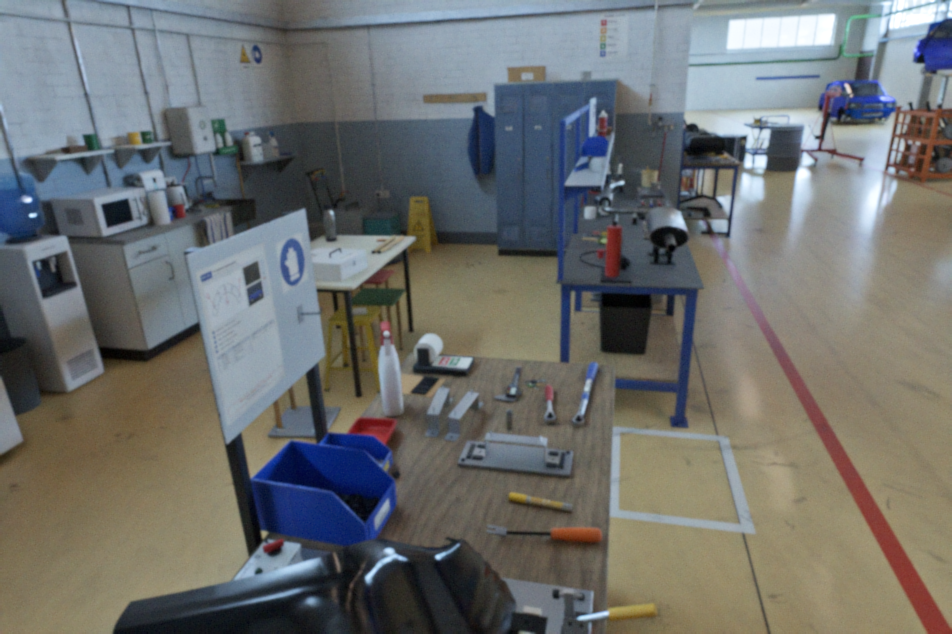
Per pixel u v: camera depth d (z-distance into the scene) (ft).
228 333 3.603
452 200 23.312
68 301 12.610
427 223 22.704
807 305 16.124
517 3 20.364
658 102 20.448
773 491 8.948
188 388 12.826
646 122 20.754
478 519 4.202
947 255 19.997
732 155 42.505
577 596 2.968
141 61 15.737
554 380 6.136
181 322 15.047
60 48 13.558
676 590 7.278
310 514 3.982
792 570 7.506
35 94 13.035
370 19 21.446
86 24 14.179
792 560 7.661
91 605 7.386
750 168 40.749
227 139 19.083
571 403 5.681
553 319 15.832
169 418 11.649
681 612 6.974
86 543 8.428
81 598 7.496
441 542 4.002
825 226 24.429
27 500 9.393
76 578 7.814
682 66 19.903
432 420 5.279
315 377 4.727
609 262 10.230
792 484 9.085
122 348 14.229
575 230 13.491
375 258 12.905
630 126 20.916
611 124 19.444
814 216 26.227
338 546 4.001
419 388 6.031
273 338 4.083
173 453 10.492
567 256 11.766
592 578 3.664
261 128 21.244
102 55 14.653
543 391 5.924
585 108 14.345
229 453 3.790
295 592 2.456
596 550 3.882
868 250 20.902
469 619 2.851
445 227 23.766
